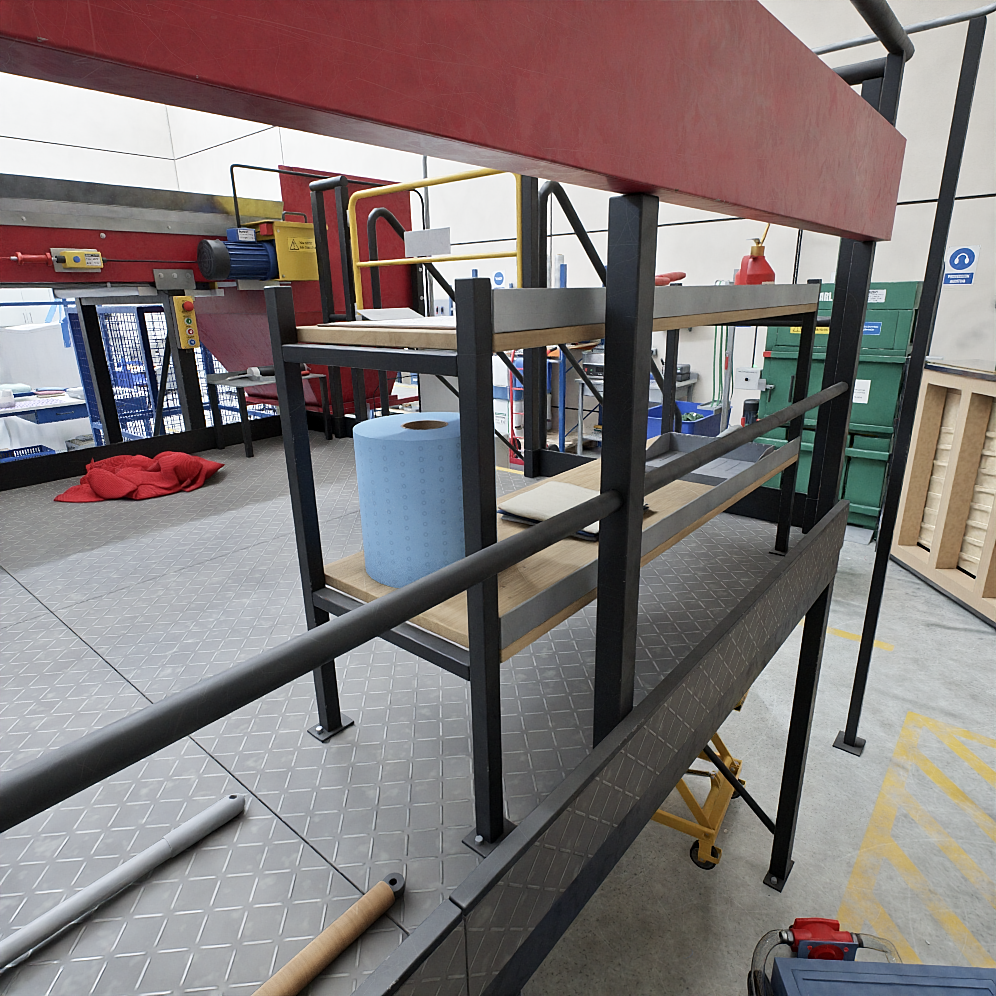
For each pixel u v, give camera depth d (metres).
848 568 4.172
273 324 0.785
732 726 2.696
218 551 1.674
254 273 2.671
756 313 1.112
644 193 0.640
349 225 2.573
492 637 0.684
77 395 6.043
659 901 1.933
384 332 0.693
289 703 1.039
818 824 2.196
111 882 0.699
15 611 1.373
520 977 0.699
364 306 3.337
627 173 0.563
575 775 0.733
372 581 0.873
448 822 0.798
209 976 0.623
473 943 0.600
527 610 0.722
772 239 5.861
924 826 2.178
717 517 1.836
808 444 4.708
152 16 0.265
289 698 1.052
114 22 0.256
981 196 4.859
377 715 1.004
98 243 2.356
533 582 0.858
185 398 2.707
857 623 3.492
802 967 1.558
